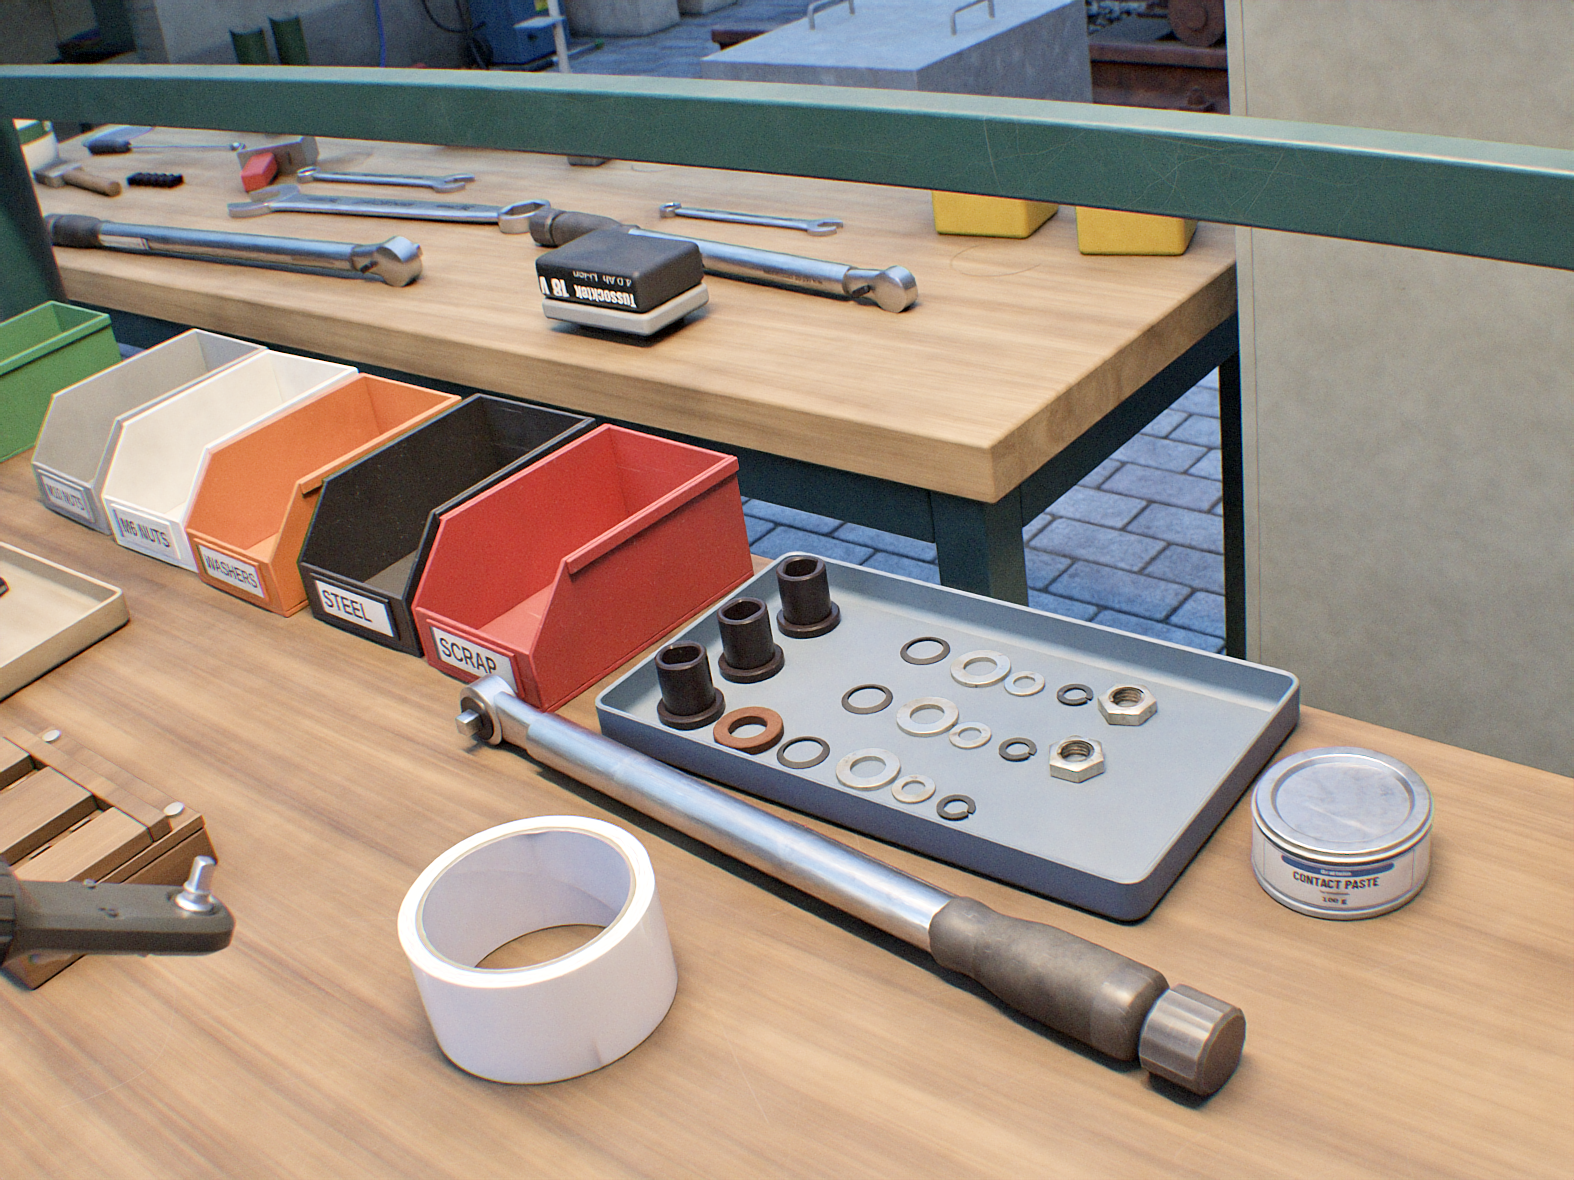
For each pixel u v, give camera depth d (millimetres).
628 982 659
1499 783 735
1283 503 1202
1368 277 1080
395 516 1047
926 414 1144
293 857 811
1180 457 2899
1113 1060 632
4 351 1389
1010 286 1326
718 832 752
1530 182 625
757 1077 650
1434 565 1146
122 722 941
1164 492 2797
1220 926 686
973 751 807
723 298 1387
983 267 1369
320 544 1006
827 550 2783
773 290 1387
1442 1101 588
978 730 819
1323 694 1256
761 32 4750
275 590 1014
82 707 961
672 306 1312
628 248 1328
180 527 1075
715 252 1415
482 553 959
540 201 1644
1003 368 1192
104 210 1971
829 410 1171
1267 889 697
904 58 3265
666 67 5973
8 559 1126
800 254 1455
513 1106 652
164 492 1166
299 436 1113
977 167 785
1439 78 987
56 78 1280
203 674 975
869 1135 617
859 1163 606
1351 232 683
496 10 6291
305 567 994
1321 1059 616
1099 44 4114
